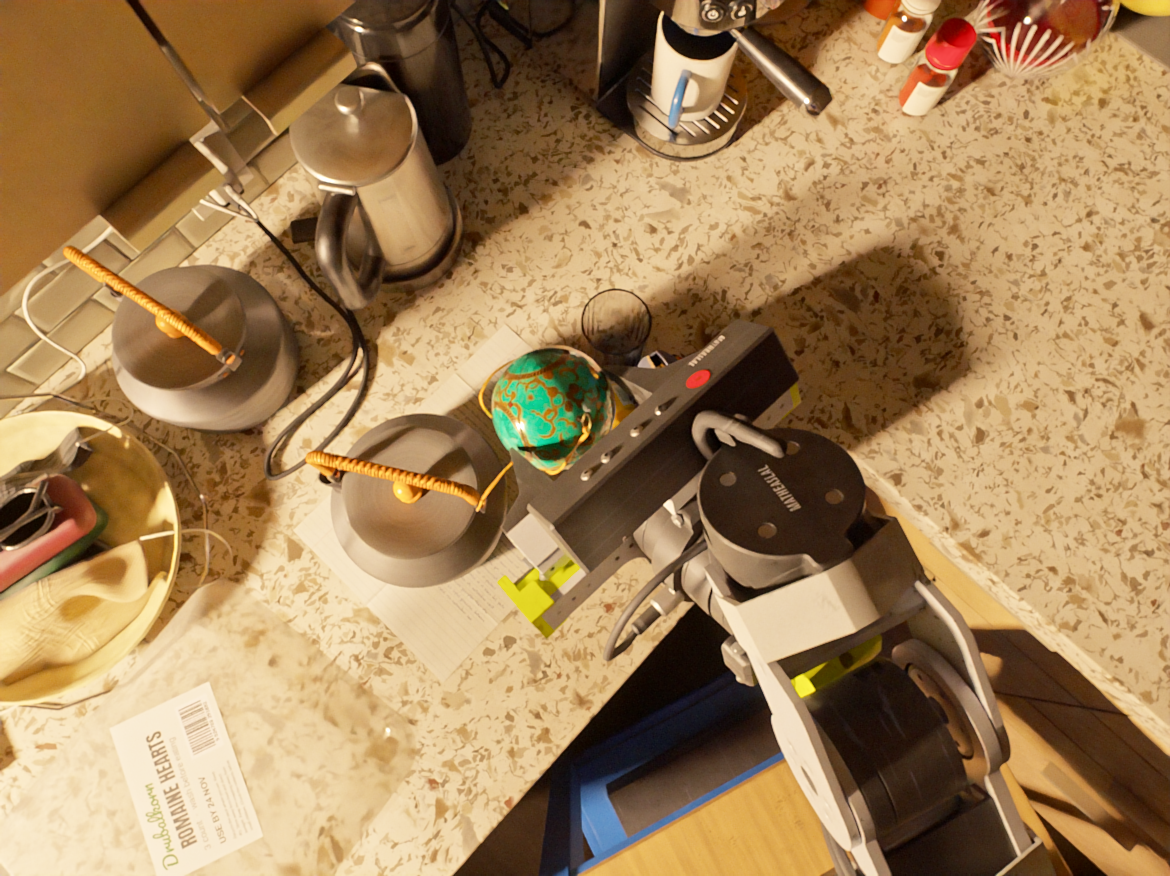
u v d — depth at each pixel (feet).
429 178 2.434
